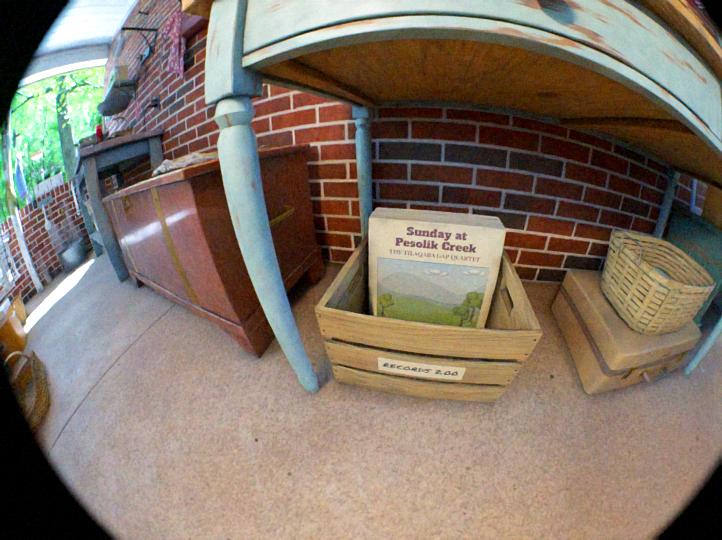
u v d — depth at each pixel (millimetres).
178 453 208
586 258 685
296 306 707
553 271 748
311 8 121
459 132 624
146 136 729
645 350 246
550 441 273
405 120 646
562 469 204
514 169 633
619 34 61
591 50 87
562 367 435
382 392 446
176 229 370
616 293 378
